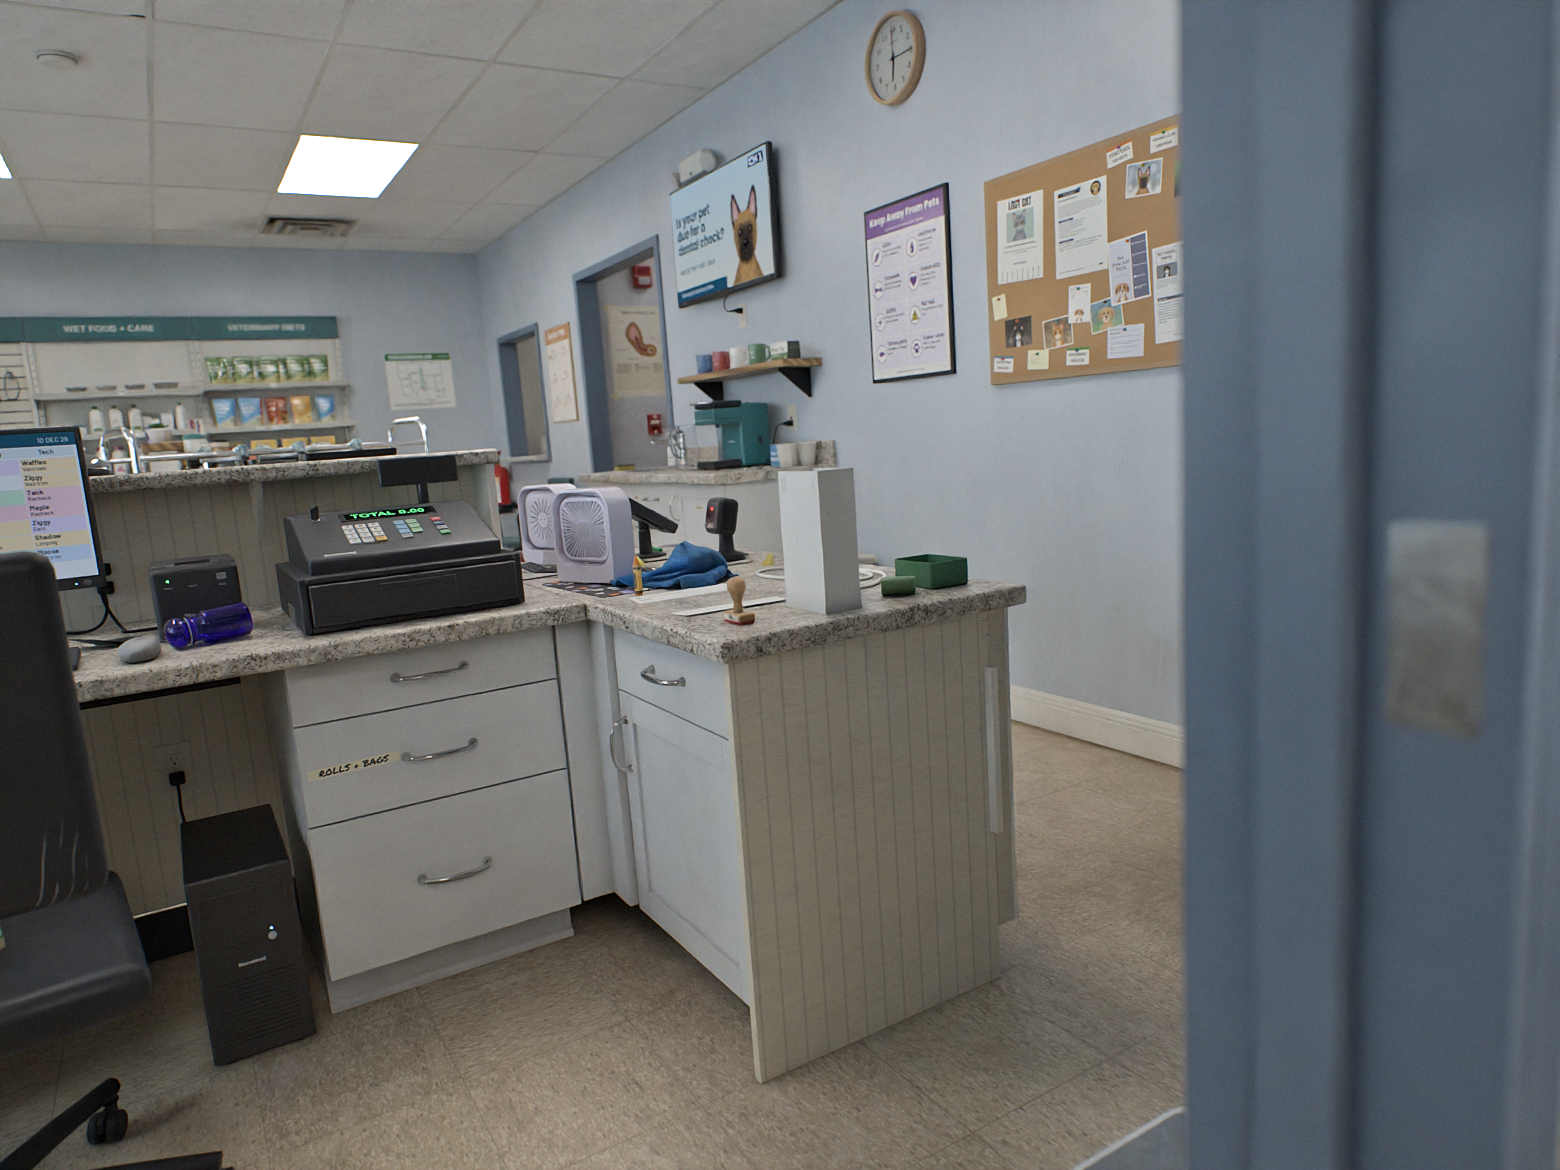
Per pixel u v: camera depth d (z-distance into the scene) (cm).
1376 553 39.8
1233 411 44.1
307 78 425.9
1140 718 311.5
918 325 372.1
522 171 592.6
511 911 207.9
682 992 198.3
